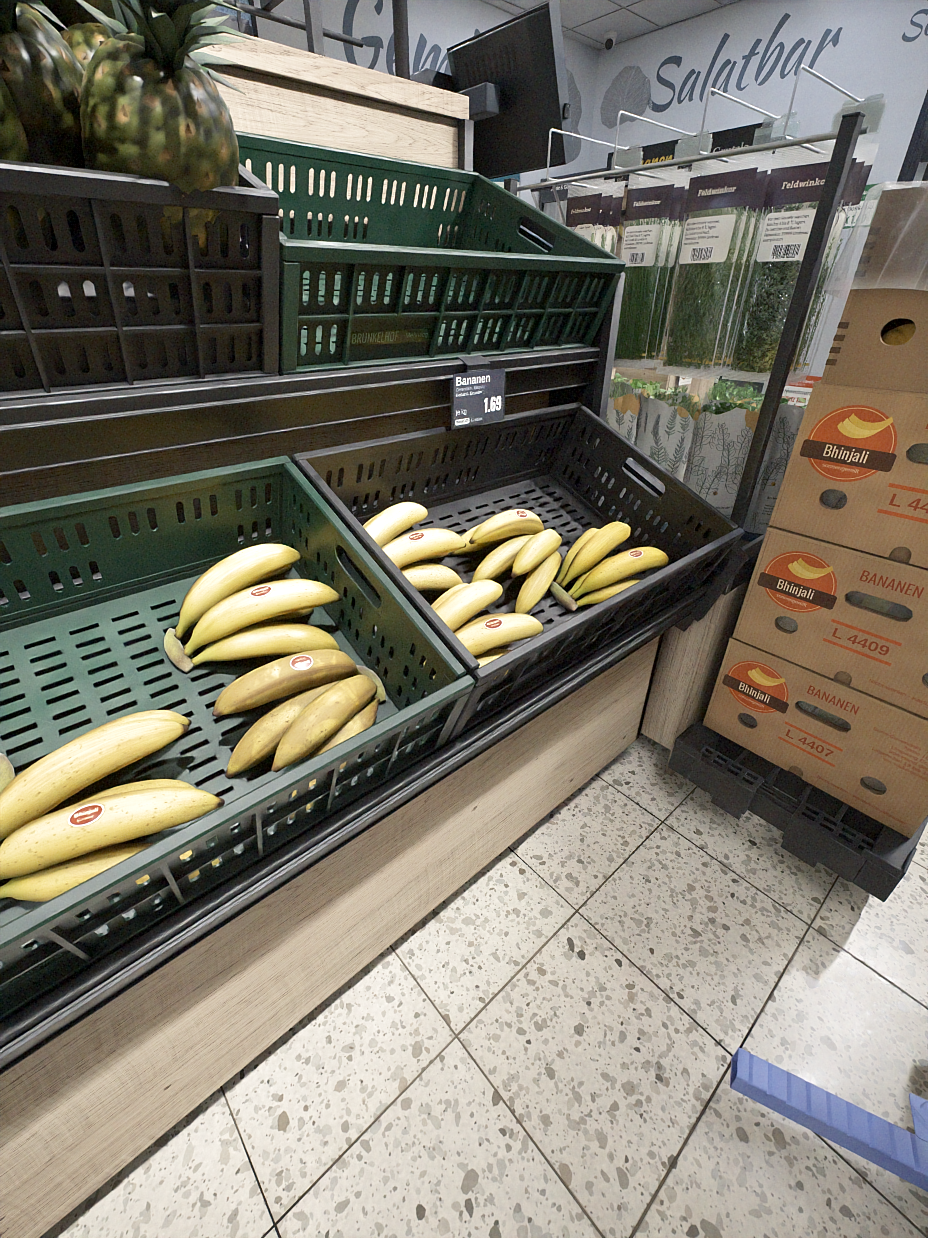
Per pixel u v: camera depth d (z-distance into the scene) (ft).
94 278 1.539
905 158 14.165
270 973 2.237
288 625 2.116
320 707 1.781
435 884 2.890
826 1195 2.249
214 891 1.581
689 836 3.733
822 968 3.004
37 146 1.446
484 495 3.360
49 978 1.360
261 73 2.666
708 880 3.454
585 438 3.399
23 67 1.341
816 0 14.395
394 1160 2.338
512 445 3.203
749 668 3.472
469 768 2.646
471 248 3.554
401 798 2.033
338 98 2.920
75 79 1.437
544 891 3.390
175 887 1.407
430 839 2.668
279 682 1.801
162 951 1.502
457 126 3.407
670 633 3.753
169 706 2.014
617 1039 2.718
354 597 2.160
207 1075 2.228
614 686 3.433
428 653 1.862
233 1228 2.168
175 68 1.383
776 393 2.750
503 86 3.732
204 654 2.041
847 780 3.244
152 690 1.995
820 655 3.118
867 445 2.614
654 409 3.536
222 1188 2.264
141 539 2.076
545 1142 2.388
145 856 1.209
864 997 2.881
